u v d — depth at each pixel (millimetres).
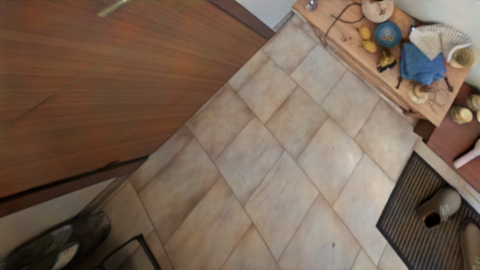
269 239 1313
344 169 1423
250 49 1687
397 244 1273
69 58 866
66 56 857
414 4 948
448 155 1050
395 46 960
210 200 1402
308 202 1365
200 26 1202
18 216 1136
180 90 1363
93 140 1138
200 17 1169
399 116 1538
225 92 1667
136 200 1434
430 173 1393
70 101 958
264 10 1579
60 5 766
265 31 1715
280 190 1397
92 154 1182
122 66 1017
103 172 1307
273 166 1450
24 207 1113
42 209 1198
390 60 800
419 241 1275
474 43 868
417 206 1332
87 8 814
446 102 853
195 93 1483
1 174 962
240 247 1310
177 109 1441
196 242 1334
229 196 1402
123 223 1398
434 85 882
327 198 1368
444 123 1106
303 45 1801
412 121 1521
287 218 1342
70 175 1168
